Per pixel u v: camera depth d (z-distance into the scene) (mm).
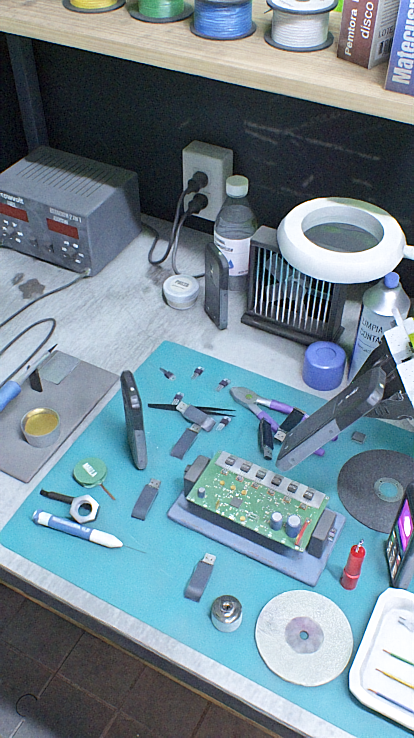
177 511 821
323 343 976
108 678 1540
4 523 824
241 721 1477
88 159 1175
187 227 1254
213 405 952
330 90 713
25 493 853
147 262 1181
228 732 1462
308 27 760
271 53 770
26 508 836
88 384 971
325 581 770
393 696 682
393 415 638
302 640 718
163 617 742
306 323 1022
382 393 613
